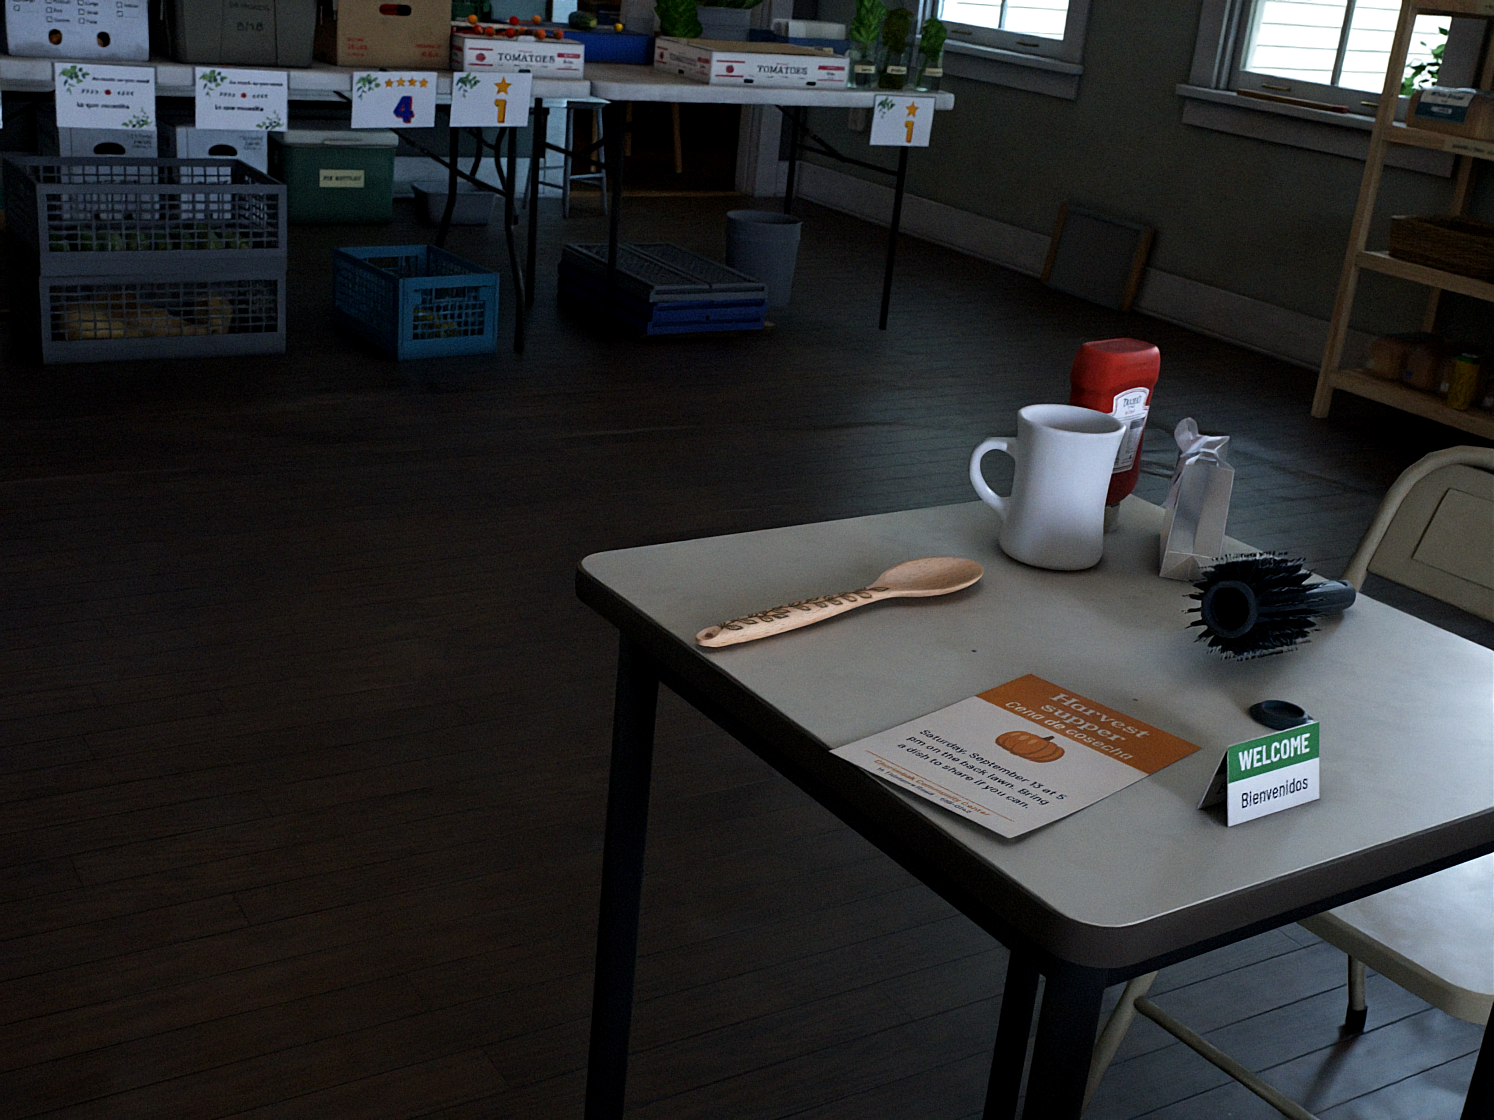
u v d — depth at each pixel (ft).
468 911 7.271
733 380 15.723
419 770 8.368
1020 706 3.912
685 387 15.345
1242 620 4.260
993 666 4.114
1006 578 4.679
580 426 13.939
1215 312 19.292
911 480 13.419
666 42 16.542
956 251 22.899
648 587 4.377
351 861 7.551
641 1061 6.448
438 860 7.624
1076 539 4.741
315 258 18.858
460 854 7.687
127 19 13.291
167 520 11.150
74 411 13.072
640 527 11.855
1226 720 3.950
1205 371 17.787
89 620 9.621
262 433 13.003
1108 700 3.992
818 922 7.441
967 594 4.540
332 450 12.784
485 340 15.746
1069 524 4.726
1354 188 17.642
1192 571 4.788
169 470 12.042
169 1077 6.128
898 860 3.701
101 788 7.938
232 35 13.662
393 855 7.628
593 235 21.623
